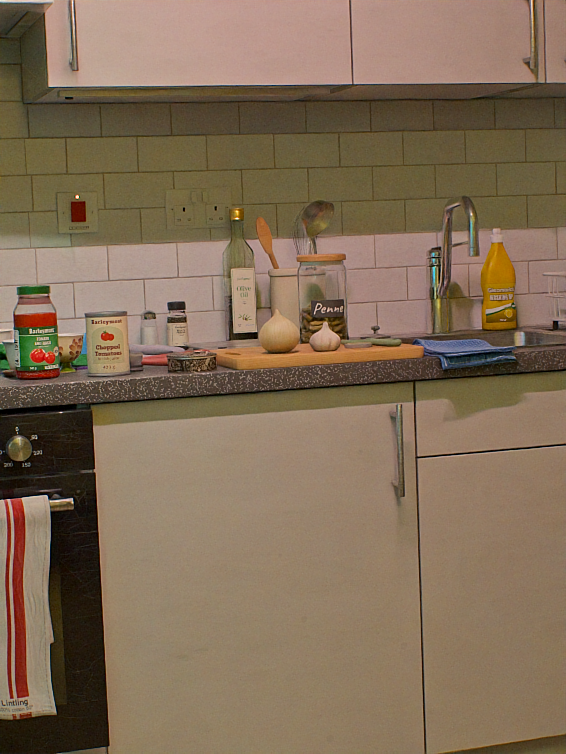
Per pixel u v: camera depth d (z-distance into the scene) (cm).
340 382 269.8
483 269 334.7
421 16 299.5
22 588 245.9
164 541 264.3
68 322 315.6
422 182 337.1
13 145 309.2
